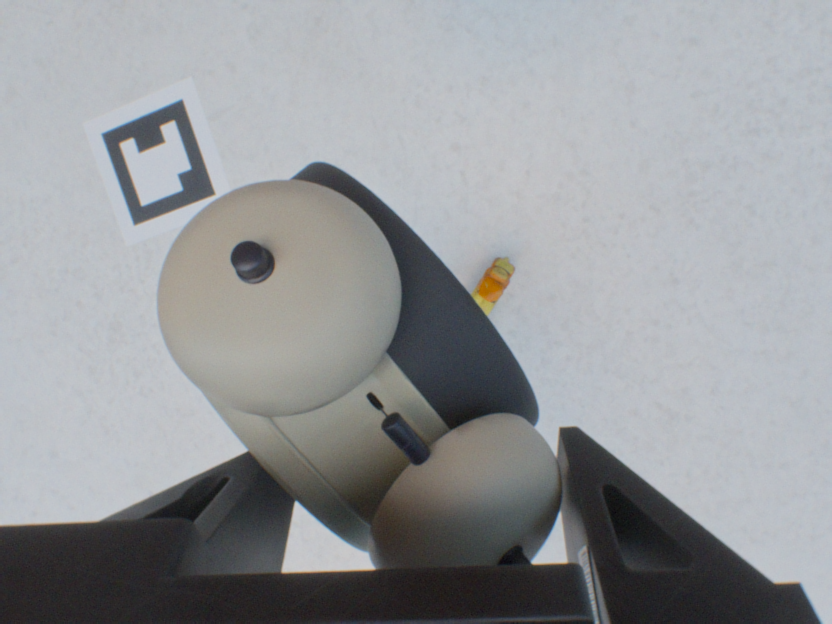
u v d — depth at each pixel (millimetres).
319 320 91
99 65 405
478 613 69
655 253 355
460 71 362
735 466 363
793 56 328
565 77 351
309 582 74
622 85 346
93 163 416
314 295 92
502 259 355
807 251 340
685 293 355
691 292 354
